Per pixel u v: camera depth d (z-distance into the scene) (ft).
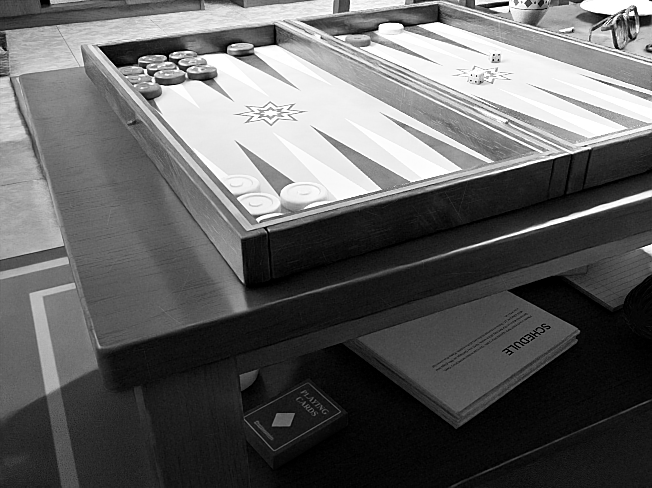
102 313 1.219
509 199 1.517
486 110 1.786
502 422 2.260
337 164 1.716
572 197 1.599
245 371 1.459
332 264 1.354
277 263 1.290
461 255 1.397
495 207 1.507
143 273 1.334
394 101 2.072
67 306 3.655
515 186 1.507
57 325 3.509
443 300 1.634
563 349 2.543
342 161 1.732
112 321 1.198
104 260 1.378
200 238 1.451
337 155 1.767
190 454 1.411
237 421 1.426
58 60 8.075
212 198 1.369
